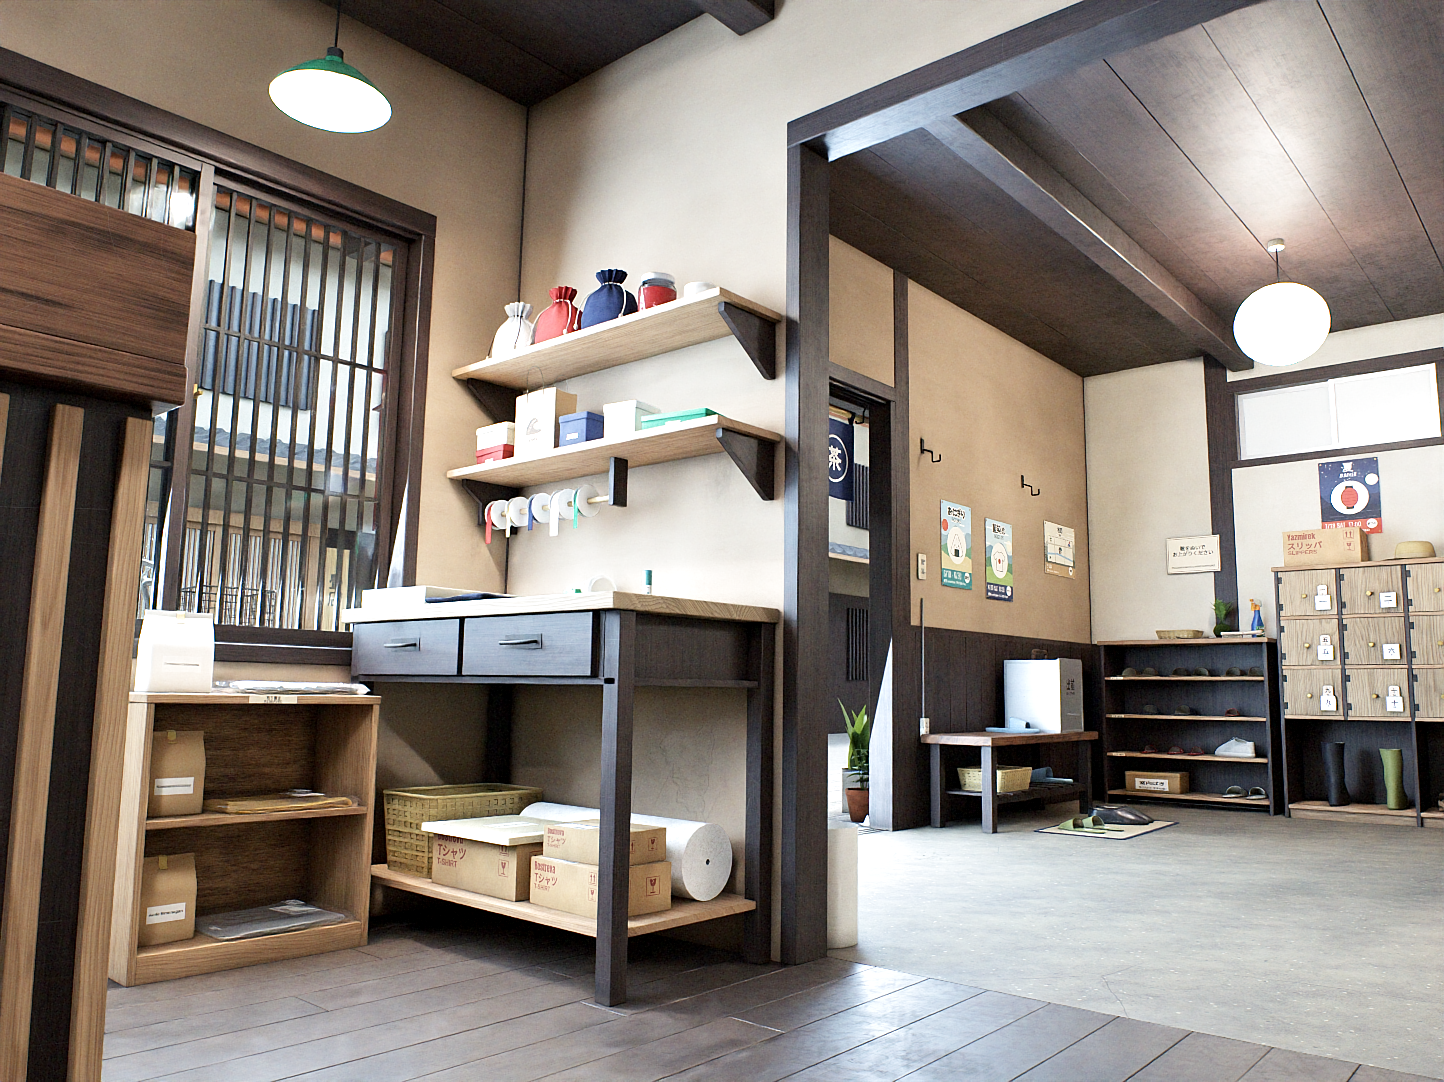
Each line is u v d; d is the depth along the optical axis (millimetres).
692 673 2342
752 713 2457
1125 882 3462
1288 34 3177
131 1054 1702
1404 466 5498
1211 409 6177
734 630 2460
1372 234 4547
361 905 2479
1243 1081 1663
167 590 2485
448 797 2614
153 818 2198
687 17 2929
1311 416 5889
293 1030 1850
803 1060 1753
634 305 2801
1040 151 3924
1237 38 3205
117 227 891
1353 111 3588
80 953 839
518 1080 1639
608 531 2929
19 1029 800
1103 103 3587
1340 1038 1873
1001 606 5636
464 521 3106
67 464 859
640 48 3073
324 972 2231
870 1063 1742
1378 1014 2015
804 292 2584
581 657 2165
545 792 2982
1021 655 5763
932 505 5166
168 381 907
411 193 3050
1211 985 2225
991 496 5645
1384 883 3457
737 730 2551
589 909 2182
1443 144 3787
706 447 2629
